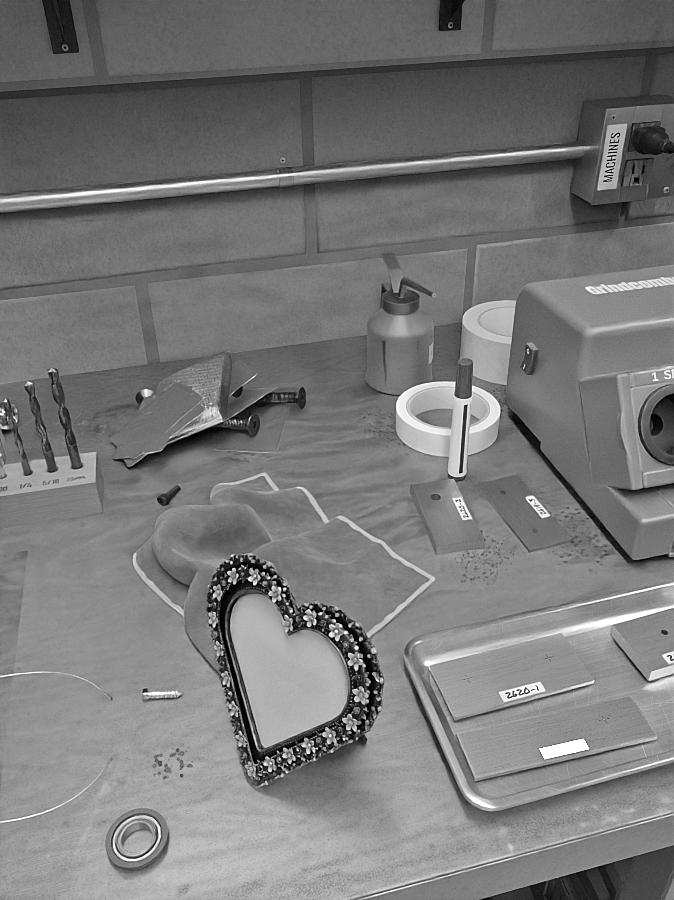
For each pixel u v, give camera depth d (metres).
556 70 0.866
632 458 0.596
